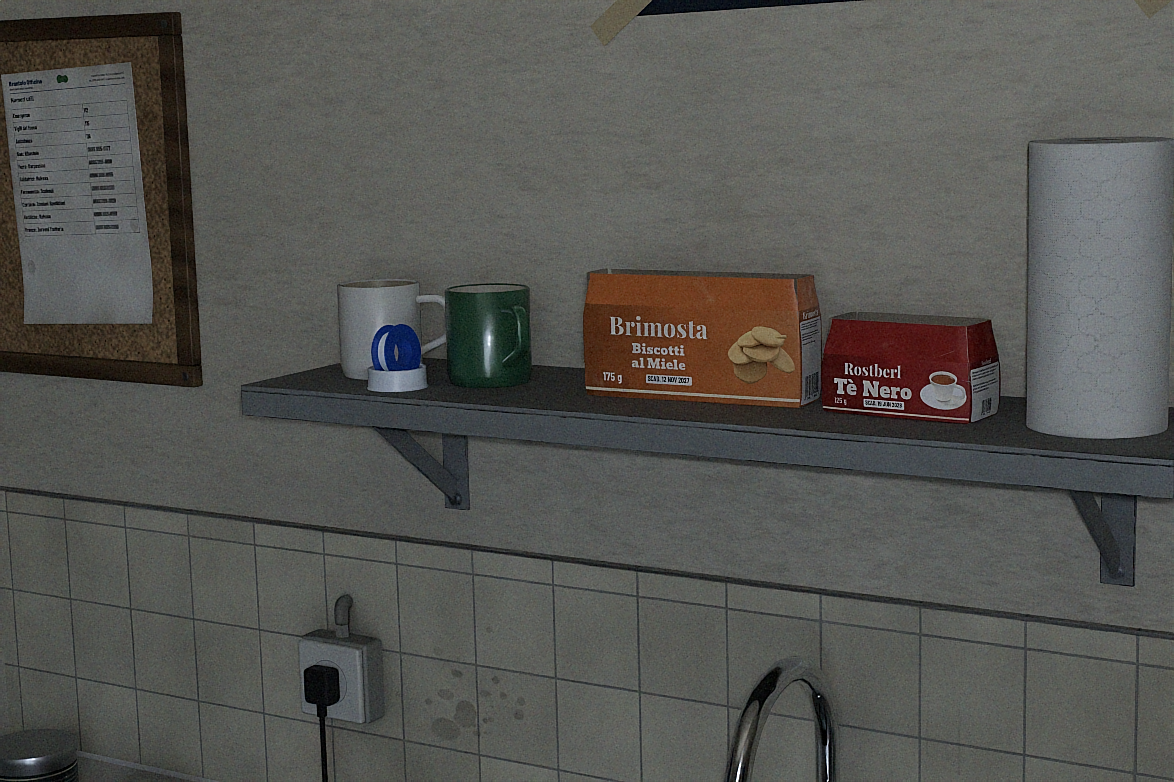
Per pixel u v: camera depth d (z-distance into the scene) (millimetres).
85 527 2322
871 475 1788
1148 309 1492
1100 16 1615
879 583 1800
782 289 1660
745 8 1780
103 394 2285
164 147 2164
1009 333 1698
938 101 1699
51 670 2392
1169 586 1659
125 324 2237
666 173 1850
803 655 1843
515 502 2001
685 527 1900
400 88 1996
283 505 2166
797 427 1582
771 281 1665
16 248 2310
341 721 2159
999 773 1758
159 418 2244
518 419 1713
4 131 2290
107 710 2351
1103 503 1671
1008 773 1753
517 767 2041
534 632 2003
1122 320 1486
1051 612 1718
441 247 2000
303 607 2162
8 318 2336
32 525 2370
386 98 2007
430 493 2056
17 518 2382
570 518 1968
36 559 2375
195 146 2152
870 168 1742
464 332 1814
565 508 1970
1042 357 1523
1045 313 1515
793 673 1681
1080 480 1456
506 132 1937
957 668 1763
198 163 2153
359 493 2107
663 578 1911
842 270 1771
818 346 1697
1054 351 1511
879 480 1784
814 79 1757
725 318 1687
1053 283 1504
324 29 2035
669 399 1726
